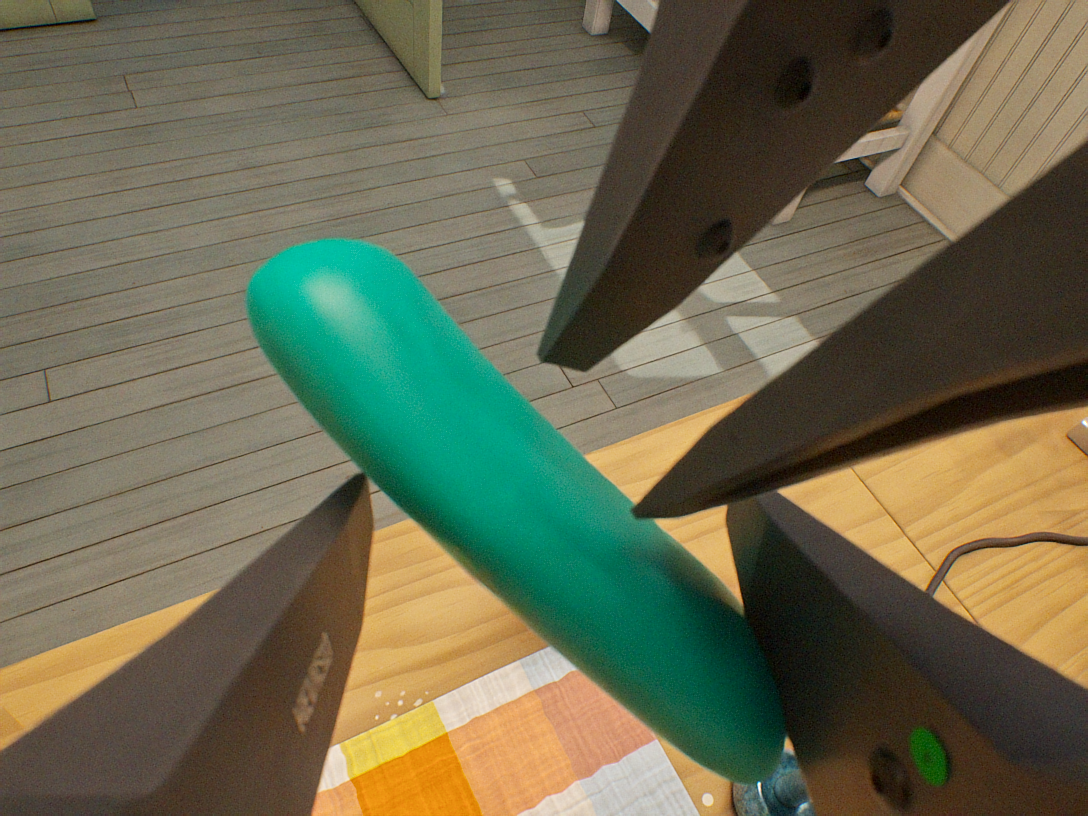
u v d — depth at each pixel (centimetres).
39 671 37.3
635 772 38.2
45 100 198.4
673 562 9.9
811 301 192.4
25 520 129.5
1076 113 179.2
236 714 6.6
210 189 186.2
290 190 190.0
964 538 50.0
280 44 229.6
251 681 6.9
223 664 6.8
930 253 212.0
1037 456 55.3
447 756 37.4
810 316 188.9
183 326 159.6
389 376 8.0
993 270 5.8
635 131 8.6
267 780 7.4
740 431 7.6
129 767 5.6
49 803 5.1
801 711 9.1
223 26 231.4
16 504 131.0
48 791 5.4
